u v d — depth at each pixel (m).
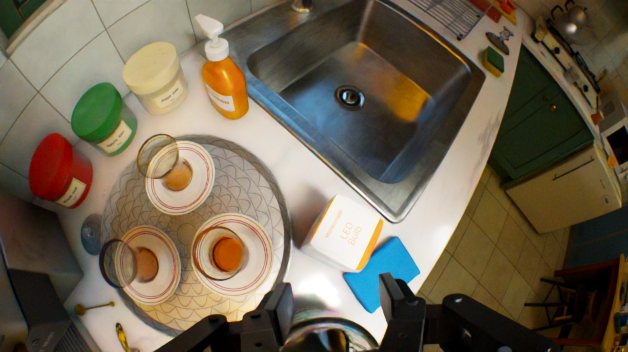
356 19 0.650
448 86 0.627
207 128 0.373
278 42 0.481
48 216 0.237
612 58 0.616
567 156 0.969
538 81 0.881
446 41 0.567
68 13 0.165
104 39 0.253
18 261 0.119
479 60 0.576
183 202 0.313
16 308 0.077
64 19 0.165
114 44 0.276
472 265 1.290
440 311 0.084
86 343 0.193
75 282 0.231
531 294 1.261
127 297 0.253
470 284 1.243
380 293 0.129
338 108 0.630
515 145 1.239
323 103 0.629
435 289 1.209
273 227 0.334
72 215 0.277
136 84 0.289
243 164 0.359
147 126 0.357
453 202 0.393
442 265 1.266
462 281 1.245
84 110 0.261
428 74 0.656
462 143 0.444
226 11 0.428
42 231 0.202
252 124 0.387
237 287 0.283
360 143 0.602
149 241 0.286
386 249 0.326
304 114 0.608
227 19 0.449
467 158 0.433
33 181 0.205
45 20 0.136
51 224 0.235
